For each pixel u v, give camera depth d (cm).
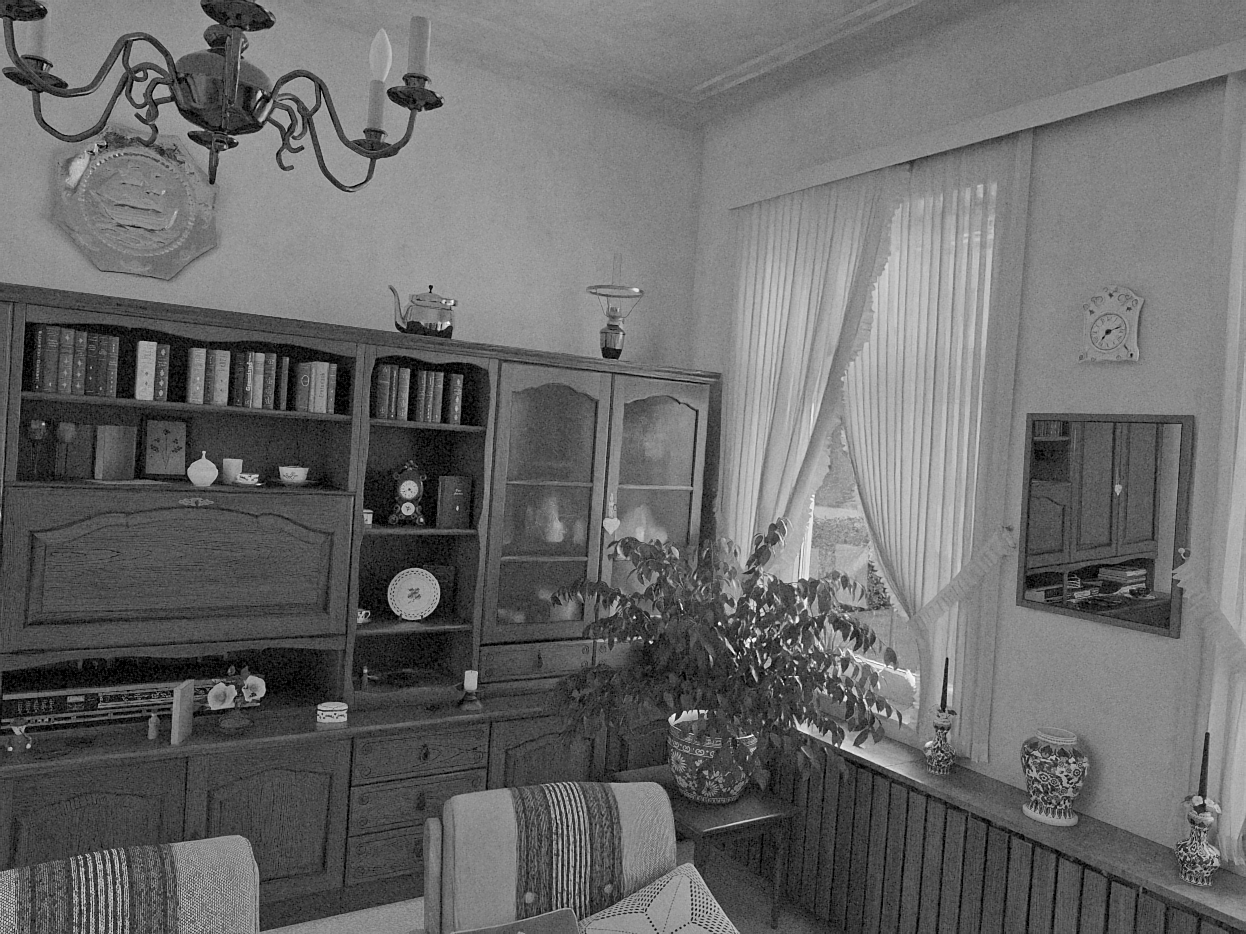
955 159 338.2
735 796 349.6
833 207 381.8
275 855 323.0
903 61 366.1
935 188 343.5
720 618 343.3
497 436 377.2
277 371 342.4
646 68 405.4
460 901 225.9
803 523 393.2
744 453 423.0
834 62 385.1
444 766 355.4
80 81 326.4
